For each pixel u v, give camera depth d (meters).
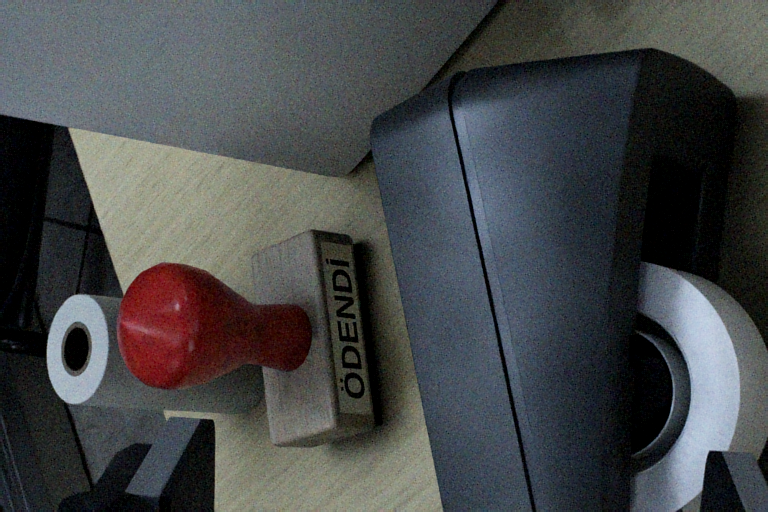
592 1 0.381
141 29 0.353
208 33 0.363
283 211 0.455
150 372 0.381
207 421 0.246
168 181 0.496
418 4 0.386
